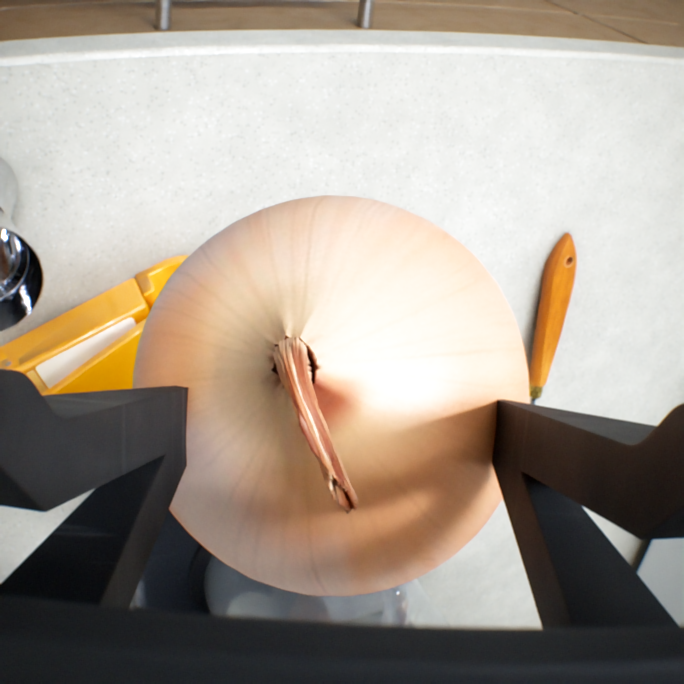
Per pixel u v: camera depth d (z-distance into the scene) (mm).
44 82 347
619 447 93
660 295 591
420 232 150
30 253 313
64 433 91
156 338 149
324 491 134
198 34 386
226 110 388
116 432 107
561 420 114
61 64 345
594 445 100
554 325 538
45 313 408
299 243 143
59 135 363
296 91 397
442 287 142
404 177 448
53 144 364
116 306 401
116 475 108
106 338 397
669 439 81
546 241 516
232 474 137
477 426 140
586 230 524
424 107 429
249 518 139
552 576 112
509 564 710
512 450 133
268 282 139
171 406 131
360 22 508
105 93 361
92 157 375
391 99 419
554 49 444
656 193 532
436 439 135
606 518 95
